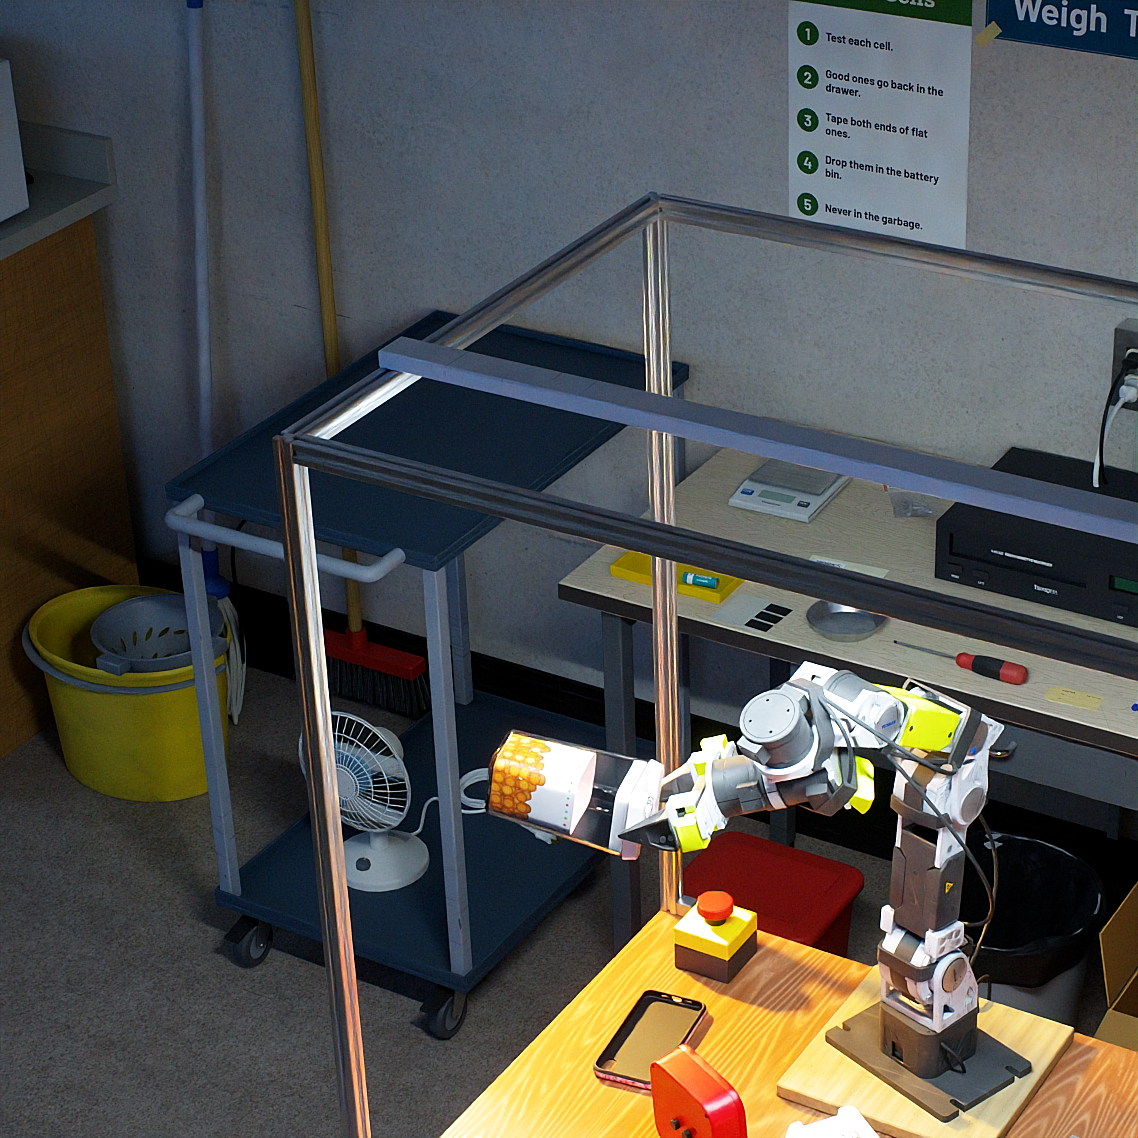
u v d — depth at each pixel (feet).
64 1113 13.008
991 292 12.779
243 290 15.313
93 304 15.543
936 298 12.952
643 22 13.149
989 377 12.986
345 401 7.630
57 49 15.267
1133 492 12.210
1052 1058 9.332
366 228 14.639
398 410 13.388
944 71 12.401
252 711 16.114
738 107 13.074
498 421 13.238
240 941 13.823
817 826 14.719
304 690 7.827
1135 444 12.669
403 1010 13.599
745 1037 9.583
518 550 15.066
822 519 12.742
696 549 6.831
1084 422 12.817
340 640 15.864
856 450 7.128
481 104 13.876
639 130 13.434
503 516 7.126
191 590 12.957
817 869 13.341
